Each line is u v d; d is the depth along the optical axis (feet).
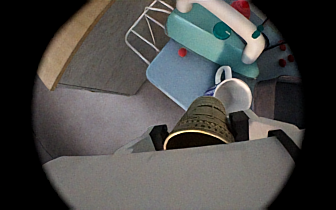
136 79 3.324
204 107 0.286
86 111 4.242
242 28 0.627
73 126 4.332
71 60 1.267
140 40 2.191
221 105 0.333
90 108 4.222
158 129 0.305
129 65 2.505
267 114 0.886
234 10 0.601
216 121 0.242
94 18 1.113
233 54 0.862
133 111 4.120
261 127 0.199
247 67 0.913
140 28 1.931
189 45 0.993
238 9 0.869
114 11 1.280
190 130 0.217
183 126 0.235
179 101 1.129
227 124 0.255
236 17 0.607
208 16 0.815
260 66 1.049
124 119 4.165
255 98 1.045
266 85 0.898
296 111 1.003
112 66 2.043
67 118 4.326
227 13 0.613
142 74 3.437
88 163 0.184
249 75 1.000
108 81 2.254
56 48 1.168
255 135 0.219
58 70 1.185
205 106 0.296
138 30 1.928
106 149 4.304
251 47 0.692
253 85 1.069
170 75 1.114
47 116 4.399
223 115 0.276
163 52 1.101
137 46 2.254
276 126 0.171
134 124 4.155
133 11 1.522
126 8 1.387
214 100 0.334
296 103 0.999
